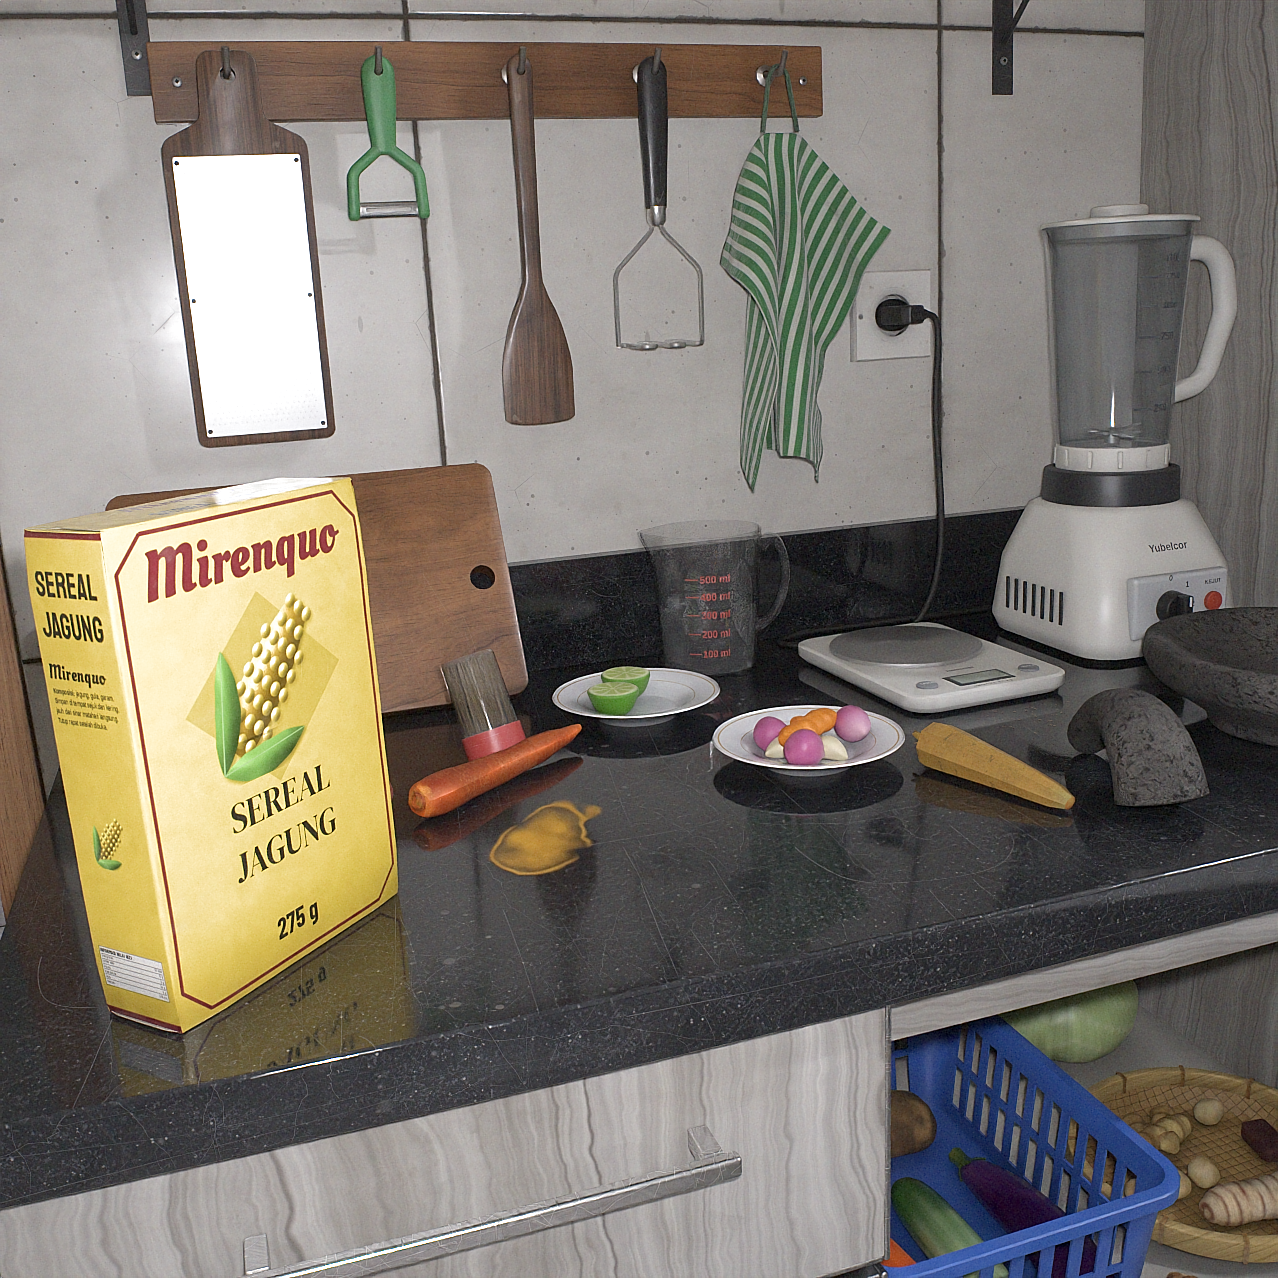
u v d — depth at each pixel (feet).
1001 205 4.039
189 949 1.908
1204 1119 3.721
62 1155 1.740
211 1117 1.798
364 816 2.251
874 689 3.340
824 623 4.095
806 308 3.671
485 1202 2.069
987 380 4.165
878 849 2.442
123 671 1.763
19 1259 1.840
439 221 3.509
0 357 3.238
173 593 1.831
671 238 3.604
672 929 2.170
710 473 3.930
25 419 3.289
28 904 2.394
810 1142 2.253
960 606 4.244
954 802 2.649
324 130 3.362
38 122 3.145
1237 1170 3.543
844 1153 2.284
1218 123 3.813
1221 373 3.945
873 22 3.773
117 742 1.803
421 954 2.129
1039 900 2.197
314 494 2.081
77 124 3.174
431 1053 1.885
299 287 3.313
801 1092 2.222
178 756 1.861
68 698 1.831
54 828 2.771
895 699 3.245
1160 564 3.540
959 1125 3.800
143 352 3.344
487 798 2.817
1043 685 3.283
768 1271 2.291
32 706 3.454
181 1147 1.793
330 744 2.155
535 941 2.154
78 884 2.474
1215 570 3.550
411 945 2.162
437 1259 2.065
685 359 3.823
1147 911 2.274
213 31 3.224
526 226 3.446
